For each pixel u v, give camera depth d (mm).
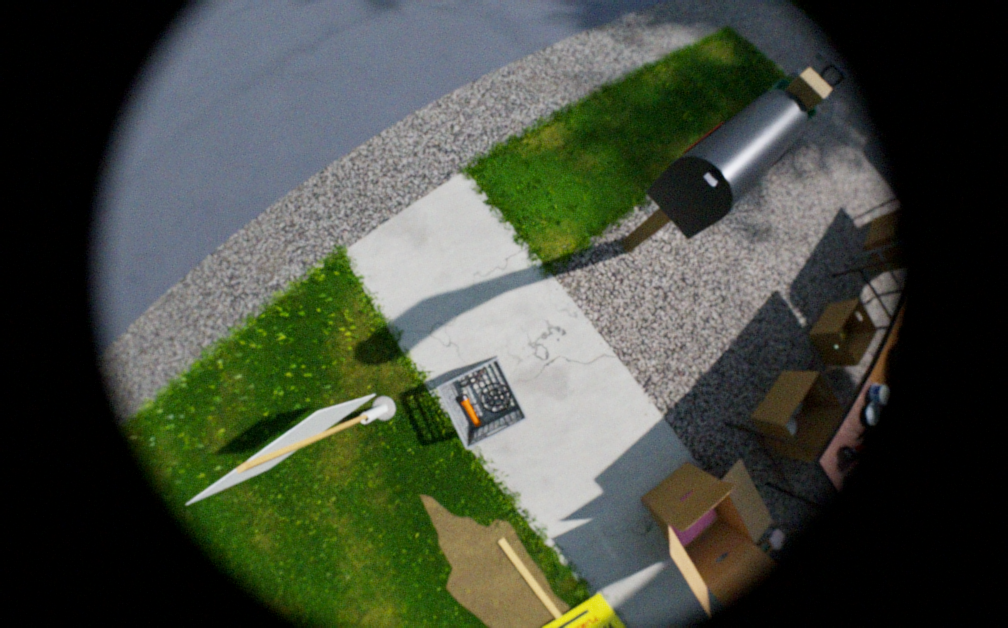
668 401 1569
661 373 1613
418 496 1434
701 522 1318
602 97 2154
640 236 1599
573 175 1953
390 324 1688
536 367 1628
